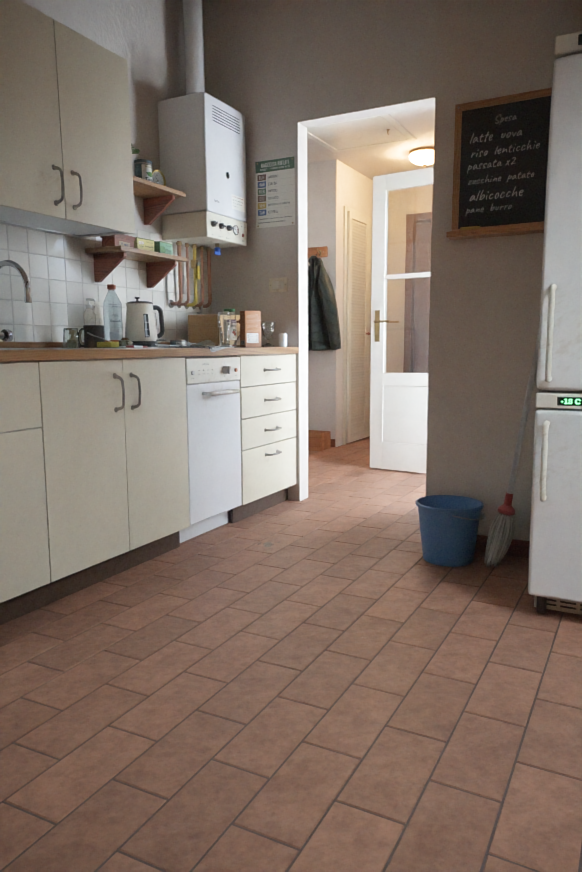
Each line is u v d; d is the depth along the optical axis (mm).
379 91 3464
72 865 1220
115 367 2561
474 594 2493
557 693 1793
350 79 3526
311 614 2313
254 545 3107
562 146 2044
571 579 2183
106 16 3223
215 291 4064
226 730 1626
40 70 2495
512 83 2717
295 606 2382
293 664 1953
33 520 2260
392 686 1827
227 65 3841
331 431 6054
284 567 2798
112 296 3343
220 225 3598
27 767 1498
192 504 3055
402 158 5718
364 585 2584
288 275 3826
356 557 2922
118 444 2600
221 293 4046
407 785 1424
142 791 1412
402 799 1381
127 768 1487
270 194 3812
